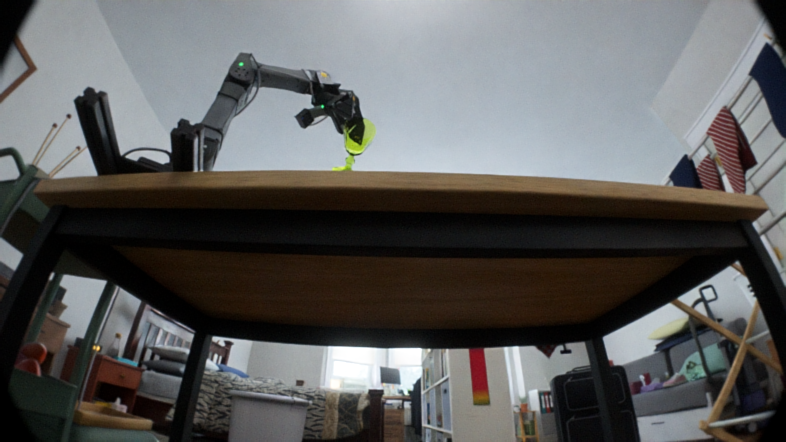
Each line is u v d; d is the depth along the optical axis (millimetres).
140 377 1744
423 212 343
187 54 1937
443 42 1946
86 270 493
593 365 707
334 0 1710
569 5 1648
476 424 1576
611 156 2744
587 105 2288
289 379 4223
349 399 1877
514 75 2126
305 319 715
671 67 1878
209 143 500
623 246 319
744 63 1219
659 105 2095
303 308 643
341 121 754
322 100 786
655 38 1717
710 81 1543
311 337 740
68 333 1479
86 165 1675
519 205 332
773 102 382
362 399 1869
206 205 338
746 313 1816
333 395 1907
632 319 593
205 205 338
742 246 319
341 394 1919
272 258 448
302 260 451
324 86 800
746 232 326
